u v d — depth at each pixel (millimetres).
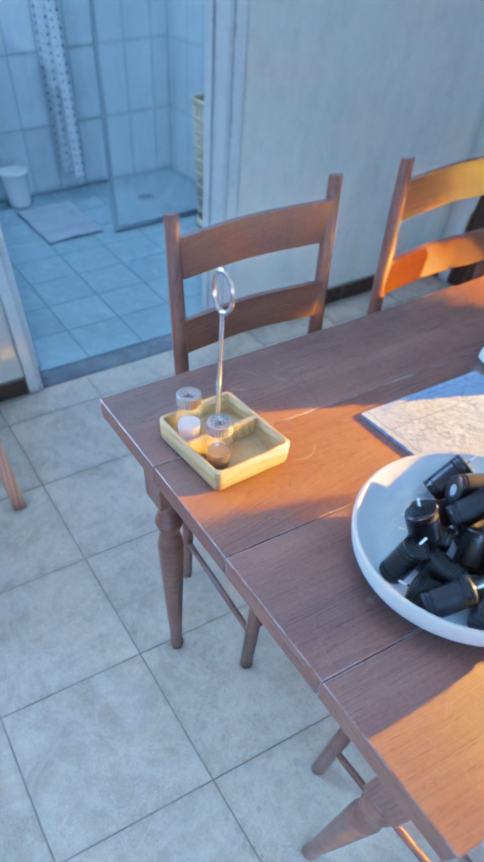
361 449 708
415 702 497
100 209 3202
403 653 527
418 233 2454
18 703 1334
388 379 802
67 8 2790
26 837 1151
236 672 1376
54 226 3048
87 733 1287
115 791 1206
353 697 500
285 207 877
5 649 1426
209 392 789
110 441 1928
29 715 1315
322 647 532
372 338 871
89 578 1562
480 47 1934
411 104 1984
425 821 442
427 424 731
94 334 2369
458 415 742
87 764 1243
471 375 797
